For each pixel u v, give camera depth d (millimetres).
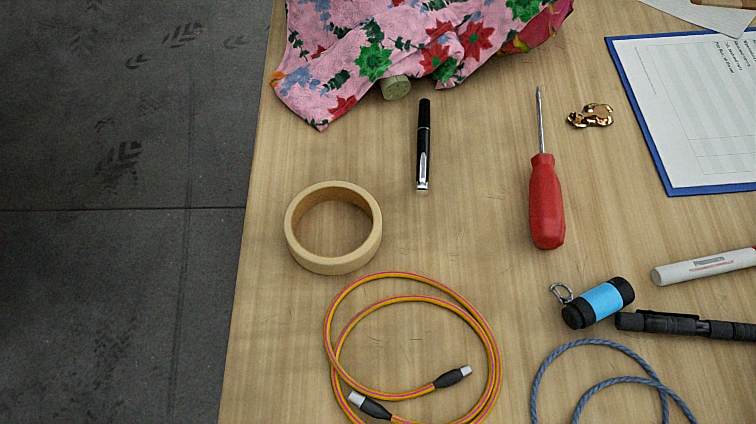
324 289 534
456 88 662
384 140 624
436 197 585
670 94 646
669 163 597
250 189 594
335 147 620
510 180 594
